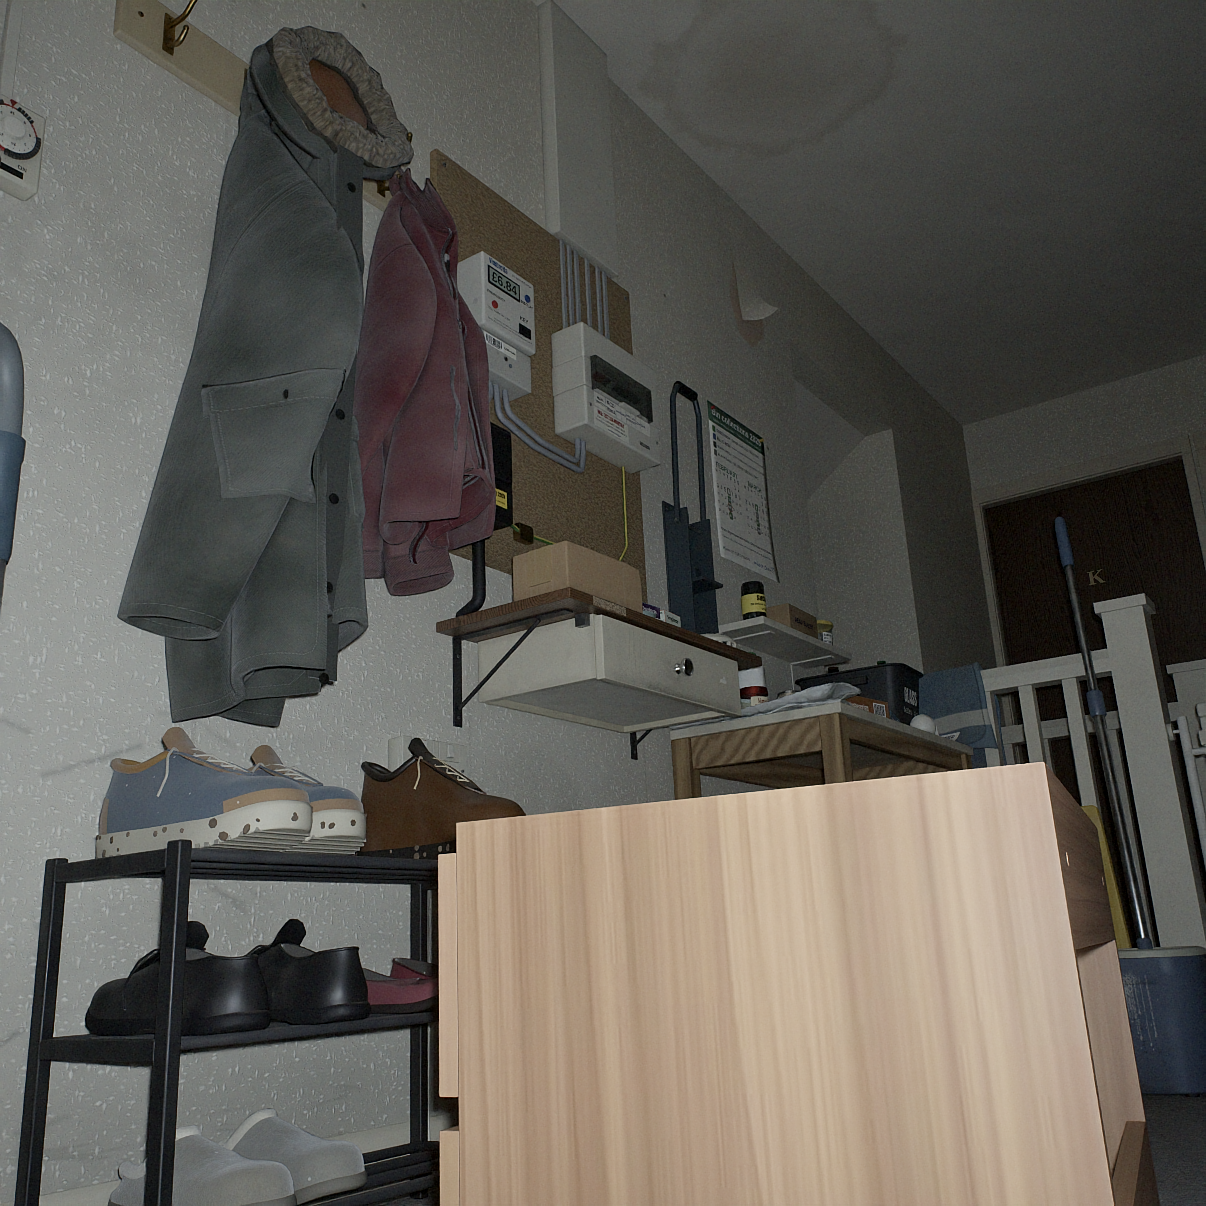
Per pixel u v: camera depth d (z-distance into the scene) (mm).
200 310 1633
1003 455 4741
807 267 3673
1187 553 4288
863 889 792
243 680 1377
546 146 2493
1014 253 3652
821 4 2645
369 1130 1576
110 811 1273
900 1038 759
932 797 787
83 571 1402
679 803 866
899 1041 759
